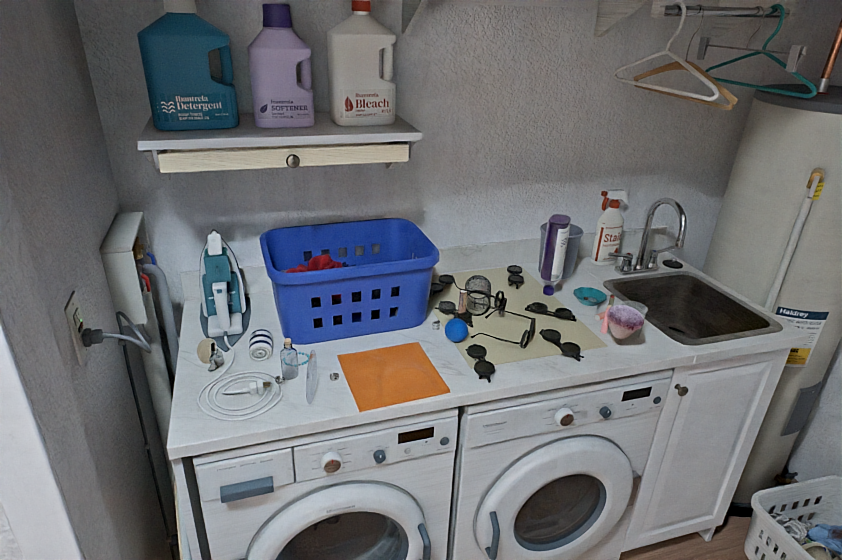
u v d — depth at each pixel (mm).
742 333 1582
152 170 1476
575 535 1658
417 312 1526
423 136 1656
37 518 732
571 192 1901
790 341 1579
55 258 958
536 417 1422
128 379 1371
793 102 1609
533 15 1597
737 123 1982
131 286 1292
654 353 1480
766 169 1711
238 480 1223
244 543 1320
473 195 1793
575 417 1467
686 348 1507
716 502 1902
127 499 1247
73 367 987
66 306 977
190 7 1196
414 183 1714
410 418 1300
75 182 1122
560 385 1381
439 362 1410
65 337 964
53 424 732
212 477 1198
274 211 1621
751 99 1955
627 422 1552
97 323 1162
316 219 1670
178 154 1194
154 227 1541
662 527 1871
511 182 1814
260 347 1374
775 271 1763
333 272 1361
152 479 1519
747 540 1966
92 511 848
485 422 1375
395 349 1444
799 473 2295
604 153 1872
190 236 1581
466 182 1765
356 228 1663
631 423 1559
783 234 1715
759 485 2115
